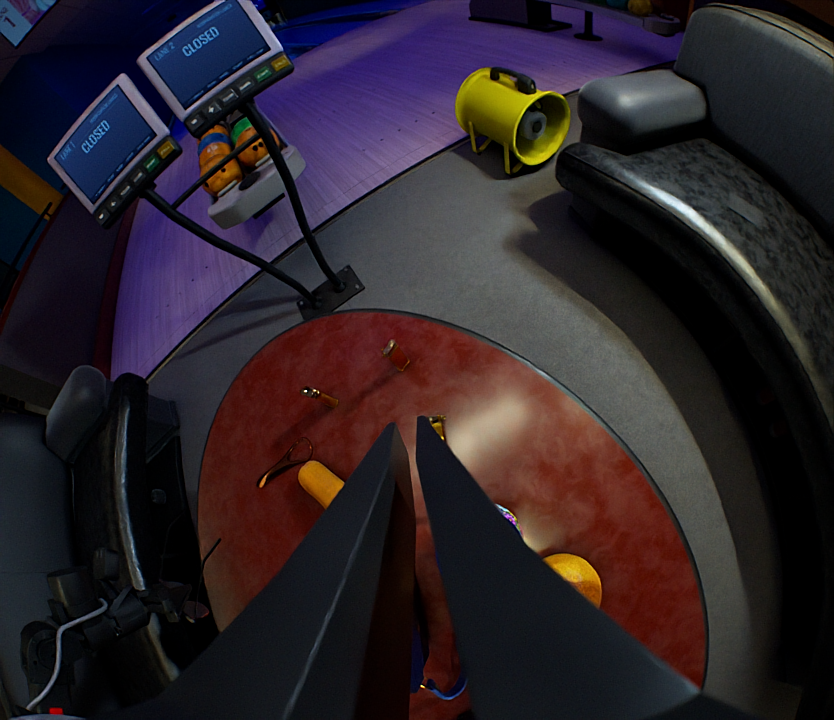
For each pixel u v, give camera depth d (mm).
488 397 459
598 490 364
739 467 629
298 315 1334
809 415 335
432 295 1173
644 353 868
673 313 873
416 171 1478
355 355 550
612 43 1661
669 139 667
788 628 297
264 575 446
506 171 1263
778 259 420
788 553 417
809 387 336
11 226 2377
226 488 530
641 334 891
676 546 295
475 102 1109
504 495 402
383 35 2937
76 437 890
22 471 651
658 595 276
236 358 1362
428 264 1231
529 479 400
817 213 356
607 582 311
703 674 187
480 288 1126
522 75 895
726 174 531
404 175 1485
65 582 179
